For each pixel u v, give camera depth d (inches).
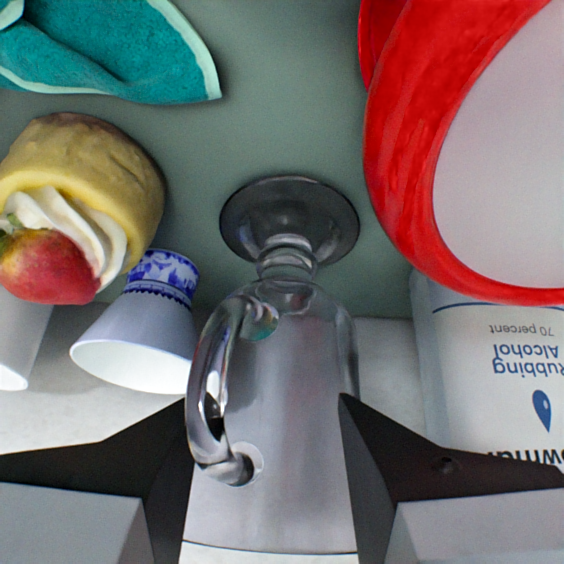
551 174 2.86
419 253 3.68
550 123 2.49
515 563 1.98
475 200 3.19
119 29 4.78
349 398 4.59
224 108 5.96
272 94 5.71
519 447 5.58
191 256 9.29
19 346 7.57
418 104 2.43
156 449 3.10
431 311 7.59
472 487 2.56
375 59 4.89
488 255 3.79
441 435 6.46
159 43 4.94
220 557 7.90
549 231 3.42
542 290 4.22
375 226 8.02
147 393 10.18
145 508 2.39
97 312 11.63
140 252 6.79
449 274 3.91
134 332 7.24
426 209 3.20
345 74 5.35
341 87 5.53
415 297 8.49
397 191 3.08
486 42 2.00
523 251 3.69
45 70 4.72
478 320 6.94
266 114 6.01
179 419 3.80
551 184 2.95
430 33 2.12
